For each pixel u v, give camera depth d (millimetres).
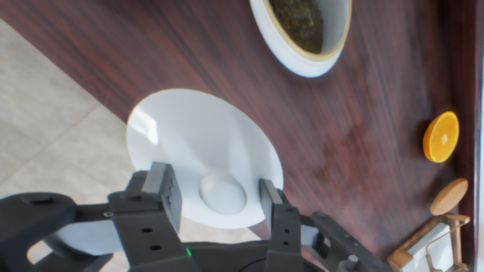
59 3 134
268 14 144
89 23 142
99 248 66
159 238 53
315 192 286
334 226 104
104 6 141
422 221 436
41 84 556
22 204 51
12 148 586
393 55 243
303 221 105
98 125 637
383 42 232
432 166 367
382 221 378
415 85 275
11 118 561
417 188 377
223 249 66
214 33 170
